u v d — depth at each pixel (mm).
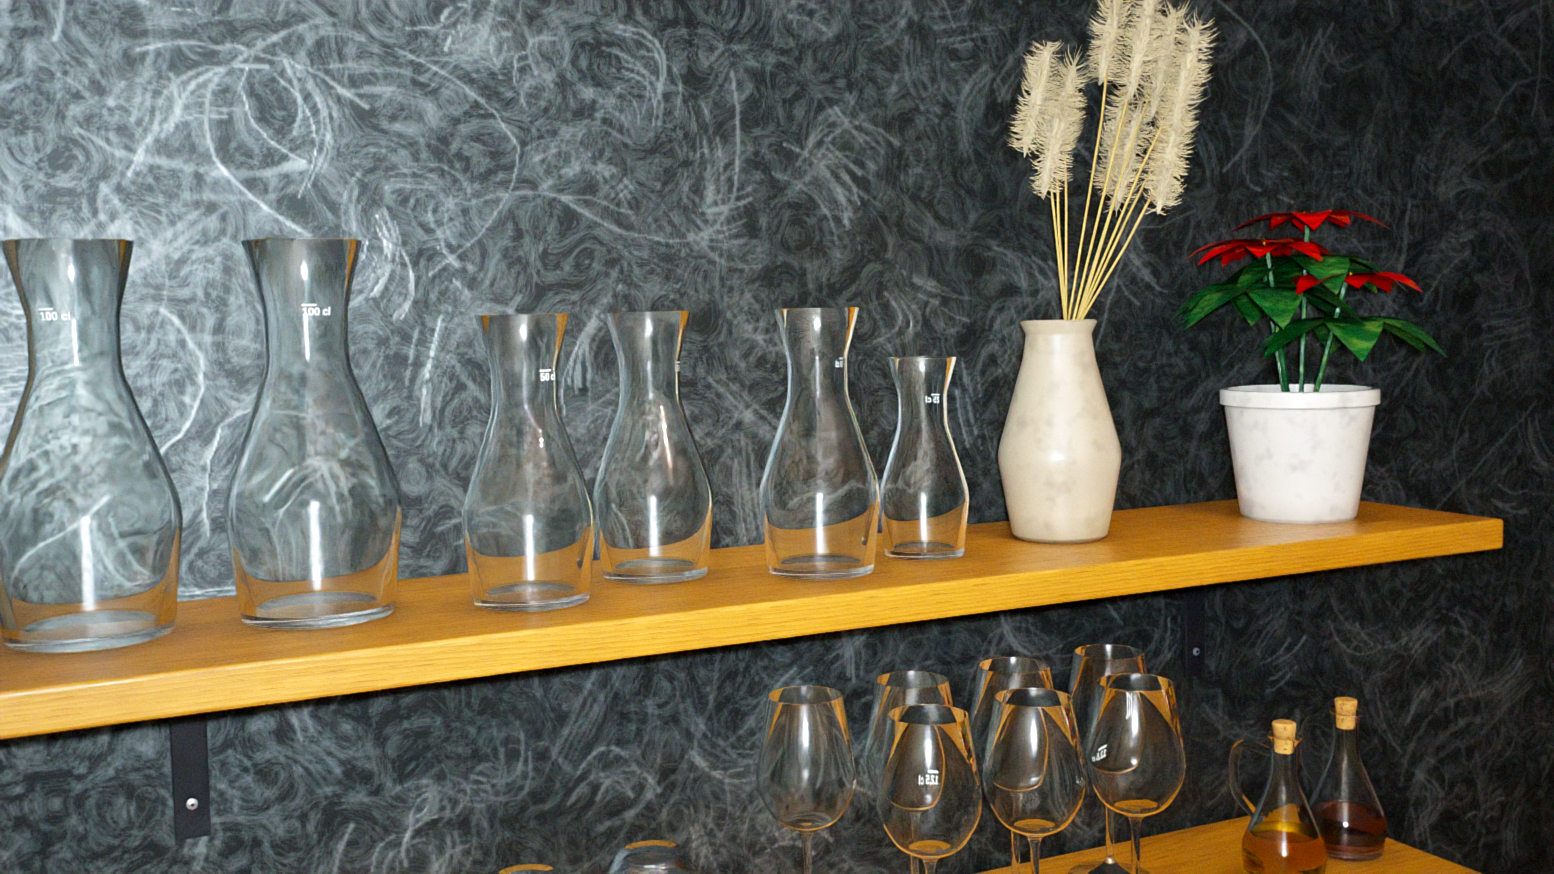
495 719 1210
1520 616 1728
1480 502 1688
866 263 1331
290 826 1146
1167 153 1236
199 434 1100
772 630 1038
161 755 1103
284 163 1113
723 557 1226
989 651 1414
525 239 1195
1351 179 1574
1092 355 1265
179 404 1092
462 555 1190
